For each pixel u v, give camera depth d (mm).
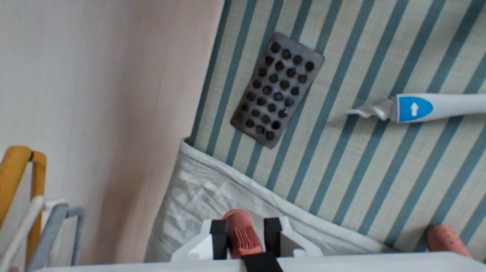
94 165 417
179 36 511
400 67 198
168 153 644
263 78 228
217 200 260
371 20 198
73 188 393
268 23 220
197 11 540
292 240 139
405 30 193
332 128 220
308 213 237
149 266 113
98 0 322
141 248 692
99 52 350
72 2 294
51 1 273
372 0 196
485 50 182
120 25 367
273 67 224
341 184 226
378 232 224
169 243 286
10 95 268
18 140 292
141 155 534
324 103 218
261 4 219
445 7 184
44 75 293
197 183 260
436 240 193
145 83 464
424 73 195
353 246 229
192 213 271
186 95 625
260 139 239
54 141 334
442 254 115
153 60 462
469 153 196
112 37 361
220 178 254
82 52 327
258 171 246
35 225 276
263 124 236
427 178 206
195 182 260
